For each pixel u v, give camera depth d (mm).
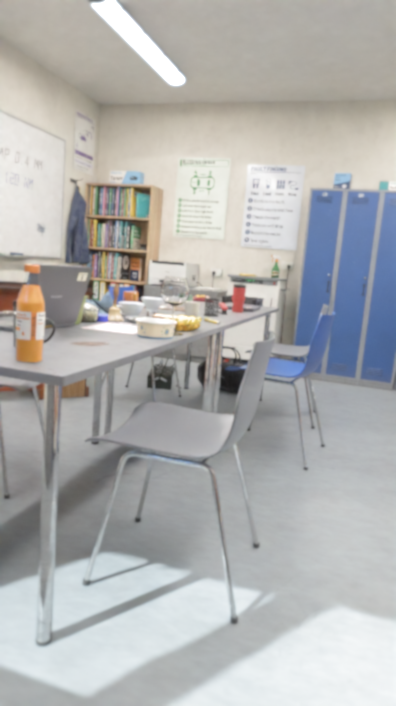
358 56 4000
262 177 5335
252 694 1226
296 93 4929
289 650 1380
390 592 1674
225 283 5612
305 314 4940
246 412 1465
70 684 1212
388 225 4613
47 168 5000
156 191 5525
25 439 2775
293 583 1680
